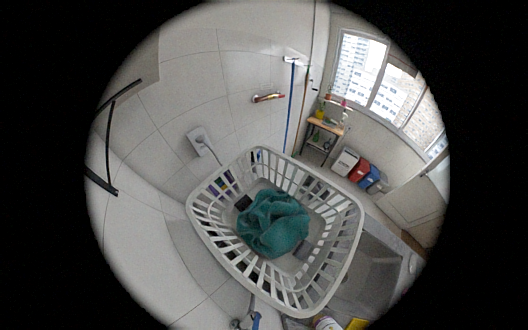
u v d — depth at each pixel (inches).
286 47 12.54
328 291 3.59
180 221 11.65
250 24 5.13
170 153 10.97
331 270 8.34
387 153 34.33
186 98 8.75
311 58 19.56
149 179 9.14
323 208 15.33
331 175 59.73
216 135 16.64
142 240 3.36
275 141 36.33
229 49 7.50
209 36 4.25
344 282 10.49
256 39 8.12
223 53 7.53
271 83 18.18
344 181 56.52
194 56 5.41
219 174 10.61
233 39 6.40
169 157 11.08
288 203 13.80
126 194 4.00
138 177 7.13
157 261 3.33
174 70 5.02
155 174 9.88
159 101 6.05
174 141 10.71
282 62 15.55
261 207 13.42
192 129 12.25
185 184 15.83
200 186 9.39
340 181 56.65
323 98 43.25
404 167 27.29
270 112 24.78
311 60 21.21
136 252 2.12
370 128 35.99
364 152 47.04
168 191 12.98
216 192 16.36
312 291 6.87
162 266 3.38
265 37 8.45
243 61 10.51
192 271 5.72
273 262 10.64
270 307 6.58
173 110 8.28
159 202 9.48
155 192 9.81
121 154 4.28
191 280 4.58
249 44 8.40
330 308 4.51
